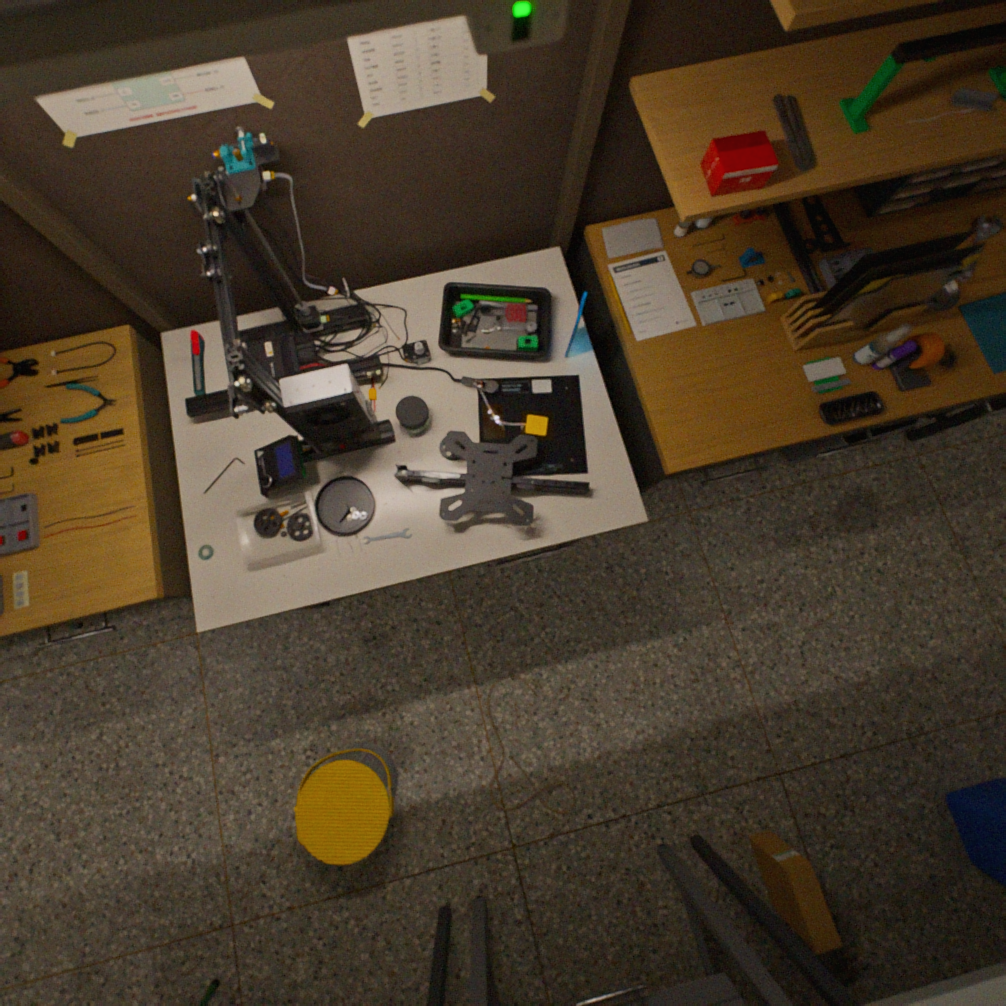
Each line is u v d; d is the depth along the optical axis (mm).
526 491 1115
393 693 1737
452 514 1041
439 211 1115
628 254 1246
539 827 1646
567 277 1232
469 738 1705
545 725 1714
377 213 1078
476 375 1176
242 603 1063
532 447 1073
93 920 1590
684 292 1223
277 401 819
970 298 1218
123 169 854
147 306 1114
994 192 1284
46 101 730
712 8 835
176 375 1177
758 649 1767
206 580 1074
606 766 1686
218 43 282
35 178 833
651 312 1210
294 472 1039
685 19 841
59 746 1701
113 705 1729
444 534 1095
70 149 803
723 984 1060
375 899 1602
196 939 1579
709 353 1187
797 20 566
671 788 1671
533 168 1064
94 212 917
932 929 1583
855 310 1068
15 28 275
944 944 1574
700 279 1231
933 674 1748
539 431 1138
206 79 753
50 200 875
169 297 1167
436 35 772
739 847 1633
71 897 1604
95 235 963
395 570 1078
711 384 1170
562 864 1623
